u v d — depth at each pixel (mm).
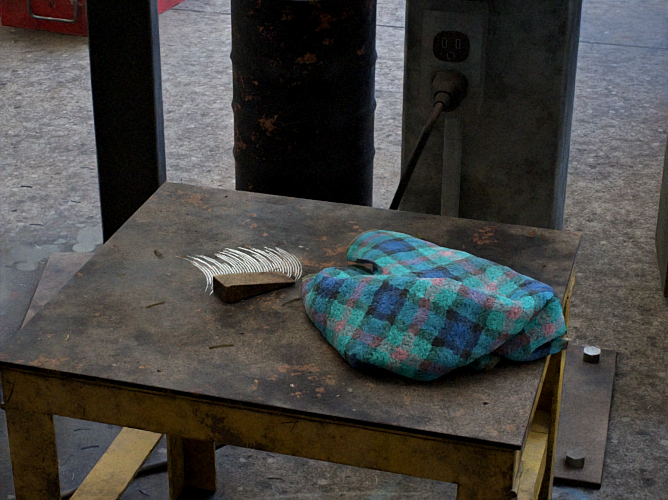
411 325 971
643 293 1827
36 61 2659
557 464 1461
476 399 962
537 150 1360
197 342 1030
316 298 1033
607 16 2953
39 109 2426
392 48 2744
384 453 950
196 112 2417
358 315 998
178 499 1418
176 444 1395
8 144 2279
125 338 1034
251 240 1185
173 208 1243
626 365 1662
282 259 1153
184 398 978
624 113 2428
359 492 1431
